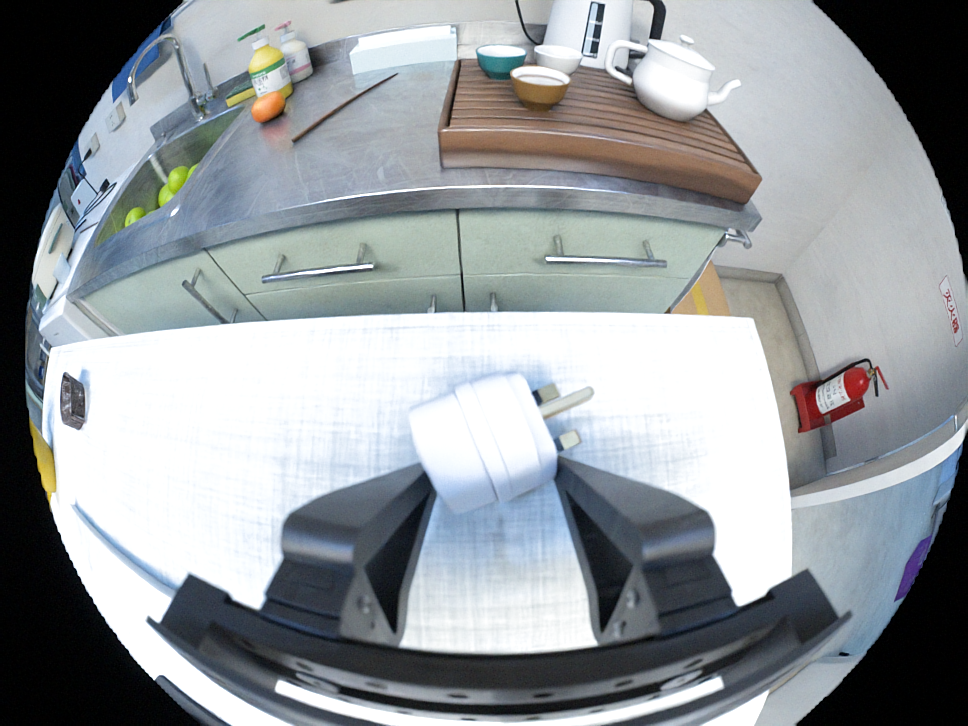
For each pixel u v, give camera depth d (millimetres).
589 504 96
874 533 828
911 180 344
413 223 404
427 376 170
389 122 375
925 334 464
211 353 169
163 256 313
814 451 1048
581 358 176
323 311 565
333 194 314
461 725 88
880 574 685
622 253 473
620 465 155
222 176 344
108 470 125
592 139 293
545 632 122
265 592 50
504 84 341
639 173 327
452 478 103
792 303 1275
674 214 351
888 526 819
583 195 333
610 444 159
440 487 103
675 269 507
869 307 786
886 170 488
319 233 396
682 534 63
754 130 672
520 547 139
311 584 56
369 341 176
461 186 318
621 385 171
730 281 1372
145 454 137
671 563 61
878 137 427
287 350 172
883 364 719
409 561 95
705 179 320
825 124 539
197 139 486
